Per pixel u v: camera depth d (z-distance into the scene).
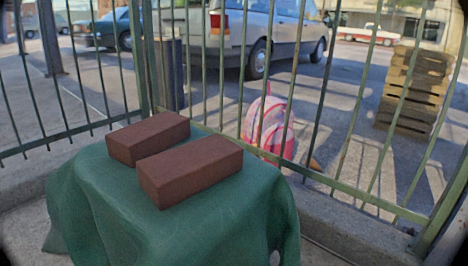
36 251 0.808
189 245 0.331
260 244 0.455
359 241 0.814
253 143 1.337
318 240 0.941
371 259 0.798
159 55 2.017
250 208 0.412
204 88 1.231
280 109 1.307
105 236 0.452
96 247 0.630
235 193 0.428
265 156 1.089
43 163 1.166
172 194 0.384
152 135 0.518
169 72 2.072
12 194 0.982
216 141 0.499
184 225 0.351
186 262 0.321
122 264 0.476
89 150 0.544
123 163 0.508
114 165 0.499
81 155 0.528
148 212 0.374
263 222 0.485
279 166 1.060
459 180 0.582
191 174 0.398
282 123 1.354
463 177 0.572
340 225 0.876
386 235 0.821
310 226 0.947
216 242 0.360
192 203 0.398
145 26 1.373
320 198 1.021
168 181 0.370
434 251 0.634
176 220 0.359
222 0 0.979
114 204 0.387
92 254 0.631
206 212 0.378
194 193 0.420
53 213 0.773
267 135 1.297
